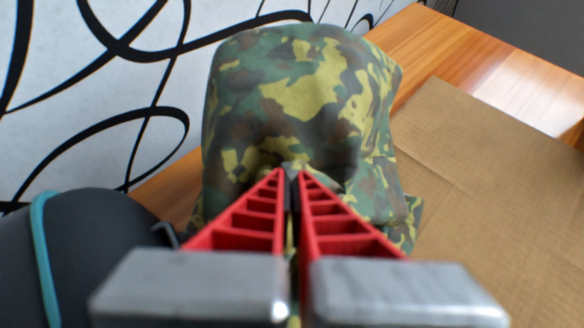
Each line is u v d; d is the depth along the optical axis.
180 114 0.250
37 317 0.086
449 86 0.276
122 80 0.193
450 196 0.212
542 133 0.244
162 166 0.277
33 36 0.144
